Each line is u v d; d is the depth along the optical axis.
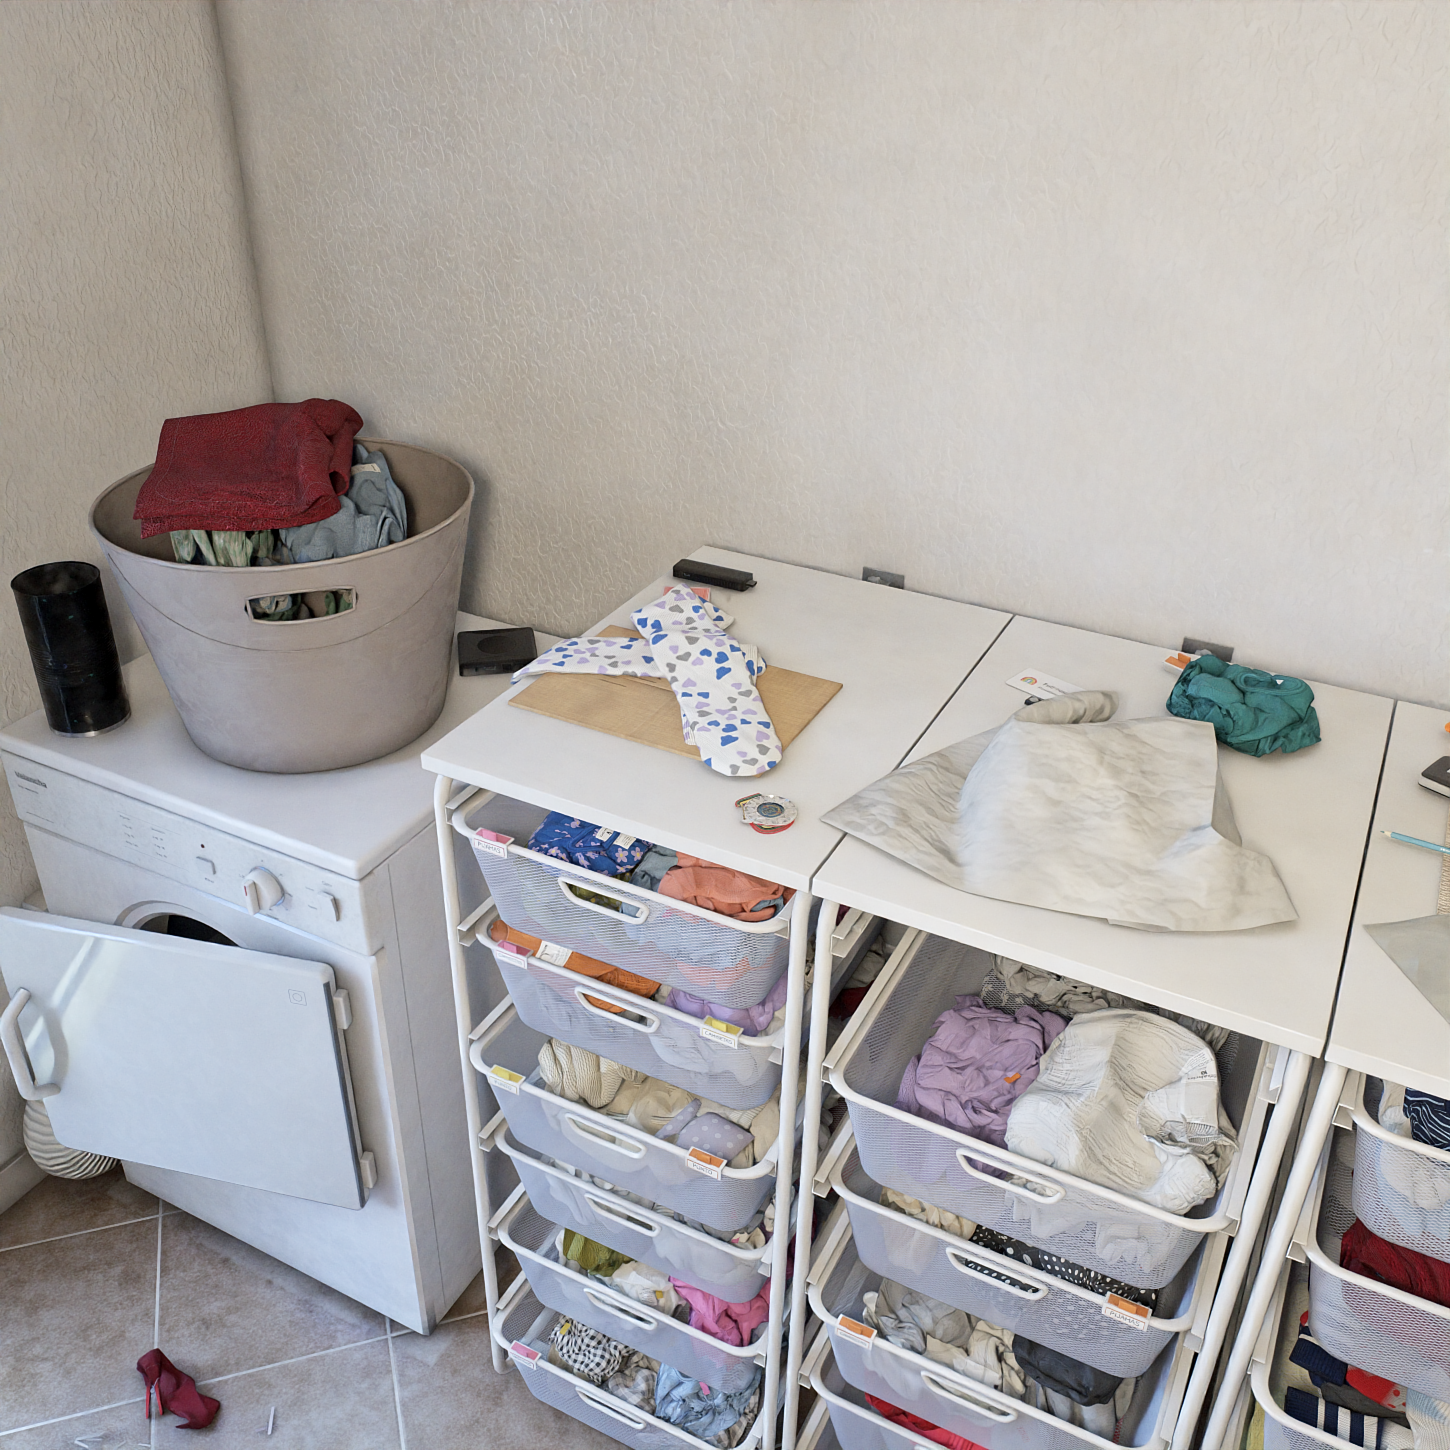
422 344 2.073
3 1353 1.959
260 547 1.614
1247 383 1.558
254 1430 1.867
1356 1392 1.315
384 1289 1.963
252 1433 1.863
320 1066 1.699
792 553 1.937
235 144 2.064
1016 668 1.566
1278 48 1.401
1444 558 1.544
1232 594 1.674
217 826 1.632
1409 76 1.361
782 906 1.421
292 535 1.627
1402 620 1.595
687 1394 1.762
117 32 1.844
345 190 2.012
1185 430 1.613
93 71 1.827
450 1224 1.949
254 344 2.196
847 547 1.892
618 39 1.718
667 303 1.852
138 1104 1.823
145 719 1.807
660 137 1.751
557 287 1.920
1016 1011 1.536
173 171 1.978
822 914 1.248
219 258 2.091
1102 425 1.655
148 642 1.644
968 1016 1.501
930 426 1.757
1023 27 1.501
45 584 1.749
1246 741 1.404
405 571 1.587
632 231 1.828
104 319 1.938
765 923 1.276
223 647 1.567
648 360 1.905
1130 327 1.589
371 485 1.692
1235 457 1.600
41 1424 1.869
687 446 1.938
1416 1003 1.094
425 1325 1.962
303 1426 1.873
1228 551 1.653
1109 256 1.565
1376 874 1.241
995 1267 1.357
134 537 1.728
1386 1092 1.197
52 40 1.765
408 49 1.861
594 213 1.842
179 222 2.009
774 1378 1.601
